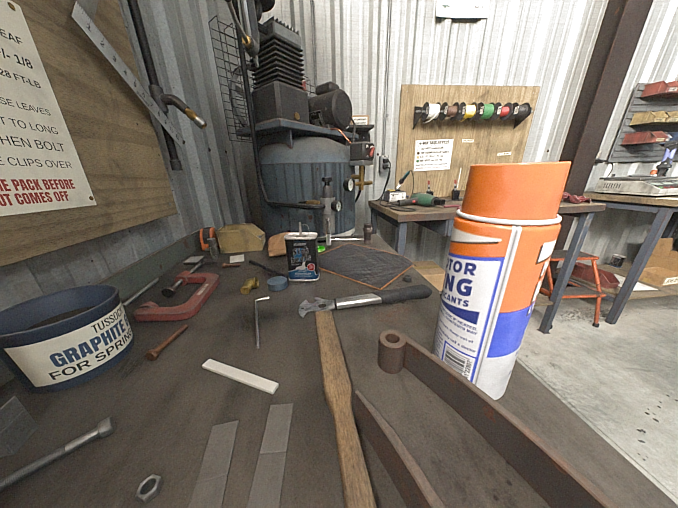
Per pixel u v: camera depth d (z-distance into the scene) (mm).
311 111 1121
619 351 1400
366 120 1359
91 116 416
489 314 209
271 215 1050
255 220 1622
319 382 274
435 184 1673
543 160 1734
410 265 596
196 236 777
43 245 328
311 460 200
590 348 1428
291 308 426
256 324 373
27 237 311
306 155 920
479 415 212
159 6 712
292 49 874
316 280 529
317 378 280
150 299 471
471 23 1393
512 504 171
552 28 1456
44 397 266
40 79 339
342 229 1095
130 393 267
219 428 226
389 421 230
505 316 205
